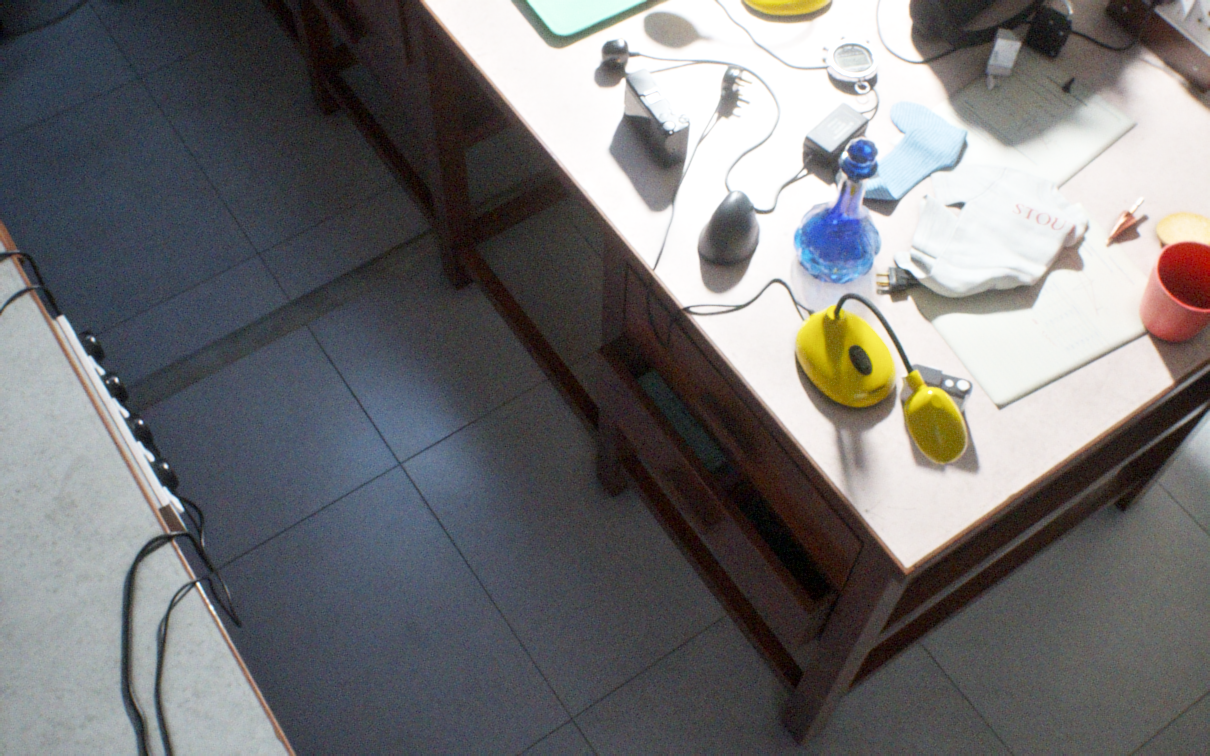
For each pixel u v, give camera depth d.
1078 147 1.878
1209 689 2.384
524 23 1.983
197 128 3.007
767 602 1.935
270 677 2.366
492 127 2.458
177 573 1.531
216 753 1.427
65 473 1.593
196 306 2.763
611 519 2.533
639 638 2.414
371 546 2.497
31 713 1.446
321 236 2.860
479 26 1.978
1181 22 1.893
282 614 2.426
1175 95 1.932
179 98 3.052
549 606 2.442
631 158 1.855
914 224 1.804
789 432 1.639
